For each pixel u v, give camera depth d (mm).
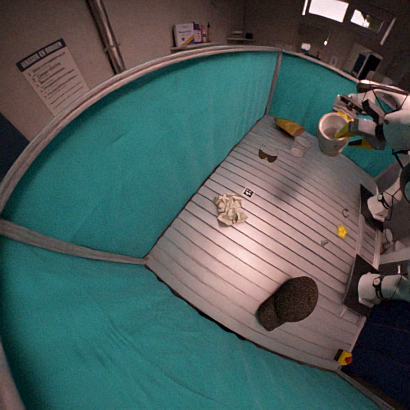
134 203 382
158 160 377
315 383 166
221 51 255
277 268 540
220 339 347
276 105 947
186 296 510
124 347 131
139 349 147
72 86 420
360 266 448
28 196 113
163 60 175
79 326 105
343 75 417
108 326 152
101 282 241
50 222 169
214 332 370
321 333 377
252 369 229
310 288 383
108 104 175
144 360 130
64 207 190
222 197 660
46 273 120
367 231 553
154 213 505
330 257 528
